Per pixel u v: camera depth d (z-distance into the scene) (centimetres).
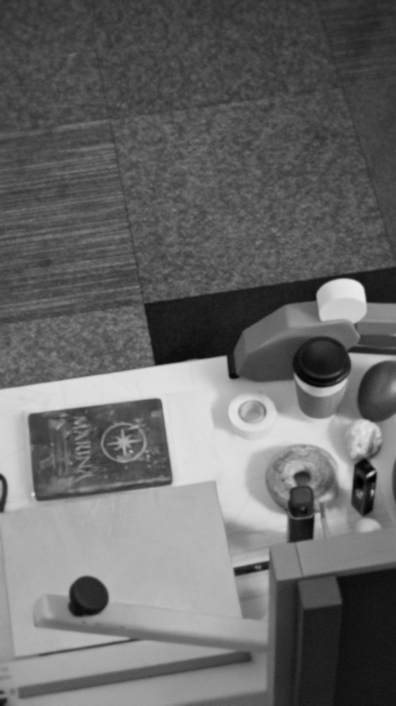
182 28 363.4
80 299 319.8
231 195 334.5
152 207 333.1
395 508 186.9
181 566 176.1
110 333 314.8
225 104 349.5
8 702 167.6
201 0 368.6
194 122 346.7
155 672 168.7
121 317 317.0
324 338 187.7
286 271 322.6
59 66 357.4
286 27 362.8
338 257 324.4
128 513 180.1
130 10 367.2
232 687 168.0
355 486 183.4
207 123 346.4
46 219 331.9
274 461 187.6
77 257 326.0
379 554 124.5
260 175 337.5
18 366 310.8
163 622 159.8
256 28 362.9
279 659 134.5
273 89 351.8
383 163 338.6
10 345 313.7
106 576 175.6
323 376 184.9
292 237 327.6
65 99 351.5
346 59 356.6
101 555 177.1
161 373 198.7
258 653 170.1
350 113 347.1
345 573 124.3
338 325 189.4
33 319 317.2
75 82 354.4
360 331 191.4
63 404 196.4
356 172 337.3
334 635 126.6
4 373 309.9
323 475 186.4
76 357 311.7
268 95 350.8
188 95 351.3
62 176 338.6
